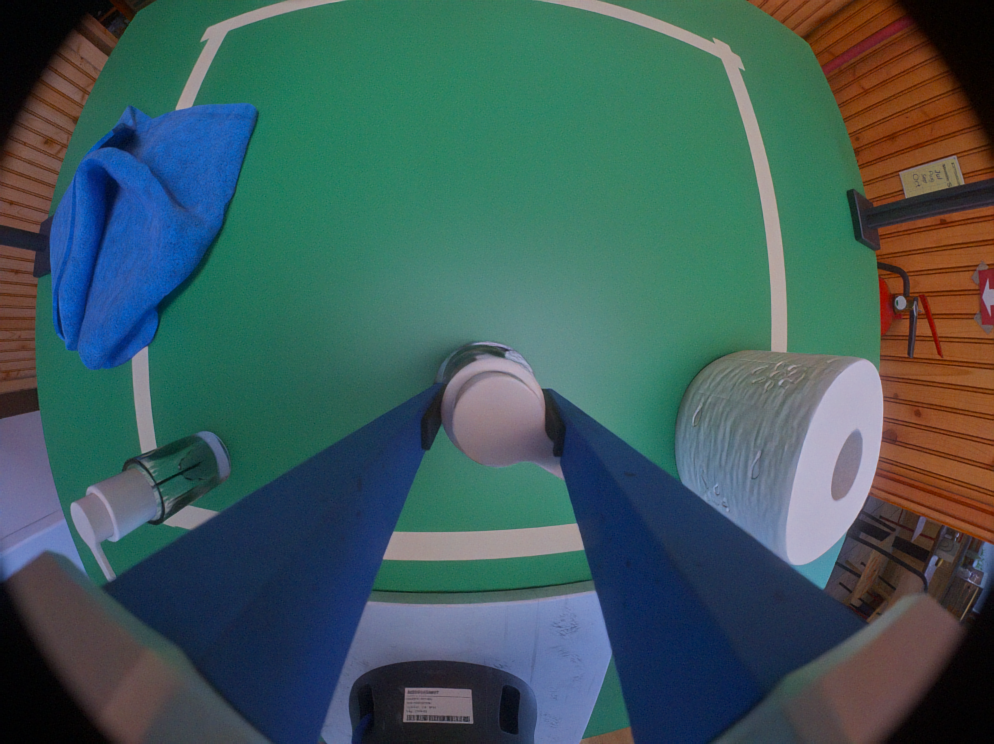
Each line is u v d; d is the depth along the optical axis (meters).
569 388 0.186
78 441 0.142
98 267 0.121
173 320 0.154
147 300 0.129
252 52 0.141
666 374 0.192
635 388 0.190
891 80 0.200
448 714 0.136
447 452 0.180
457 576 0.187
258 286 0.161
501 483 0.185
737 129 0.188
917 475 0.302
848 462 0.118
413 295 0.172
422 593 0.183
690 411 0.181
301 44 0.147
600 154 0.178
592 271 0.182
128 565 0.155
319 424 0.171
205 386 0.161
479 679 0.166
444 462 0.181
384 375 0.174
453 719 0.133
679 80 0.180
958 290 0.213
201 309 0.157
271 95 0.150
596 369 0.187
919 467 0.300
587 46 0.171
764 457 0.119
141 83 0.123
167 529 0.161
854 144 0.382
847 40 0.248
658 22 0.174
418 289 0.173
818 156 0.202
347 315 0.169
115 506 0.074
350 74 0.156
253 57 0.142
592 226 0.180
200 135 0.133
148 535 0.158
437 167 0.168
